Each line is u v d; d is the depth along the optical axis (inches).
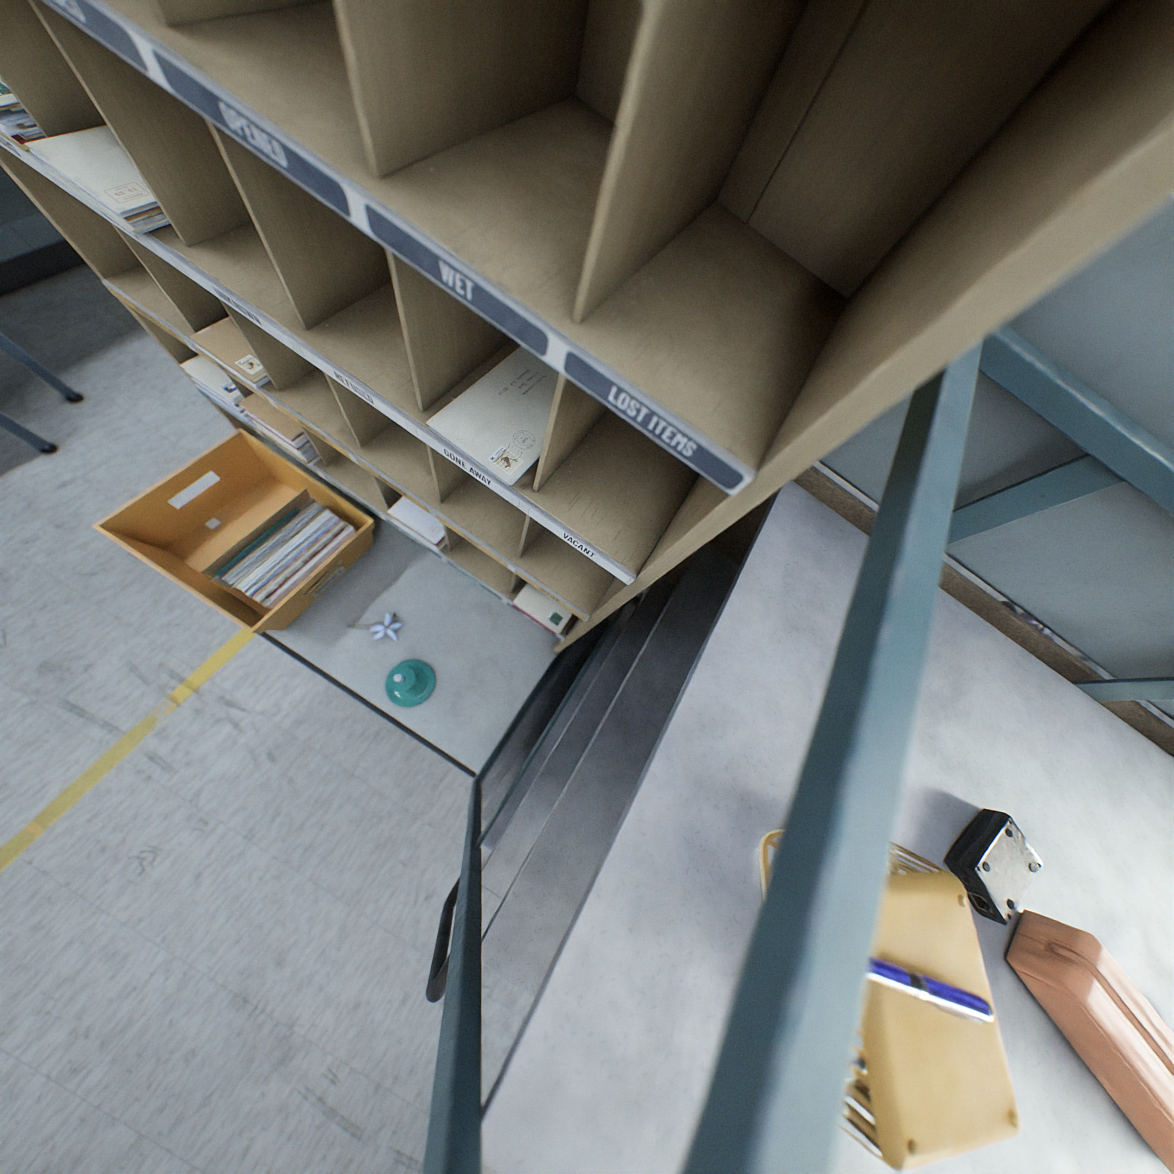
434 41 8.59
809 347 11.90
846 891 4.98
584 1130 9.85
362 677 32.92
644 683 22.48
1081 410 12.07
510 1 9.46
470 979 13.89
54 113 15.17
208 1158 41.67
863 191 11.46
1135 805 18.69
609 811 19.77
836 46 9.86
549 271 9.90
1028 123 7.78
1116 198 4.30
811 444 8.27
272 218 13.06
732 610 16.18
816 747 6.32
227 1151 42.15
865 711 5.99
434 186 9.79
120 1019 43.13
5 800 46.17
